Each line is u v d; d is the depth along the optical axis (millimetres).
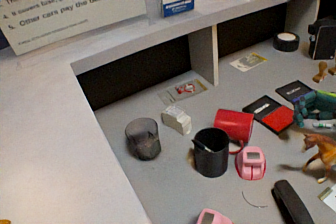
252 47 1100
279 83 884
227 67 1004
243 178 620
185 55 992
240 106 823
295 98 794
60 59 632
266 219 534
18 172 362
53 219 296
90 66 638
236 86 905
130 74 924
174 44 948
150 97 926
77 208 305
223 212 564
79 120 434
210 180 634
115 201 306
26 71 616
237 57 1052
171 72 1000
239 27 1047
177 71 1010
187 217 569
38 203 316
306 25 1043
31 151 393
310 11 993
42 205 313
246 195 587
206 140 661
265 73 941
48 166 364
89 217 293
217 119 686
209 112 823
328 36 887
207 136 652
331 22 878
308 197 553
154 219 576
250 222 535
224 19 755
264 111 786
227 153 601
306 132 699
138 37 659
